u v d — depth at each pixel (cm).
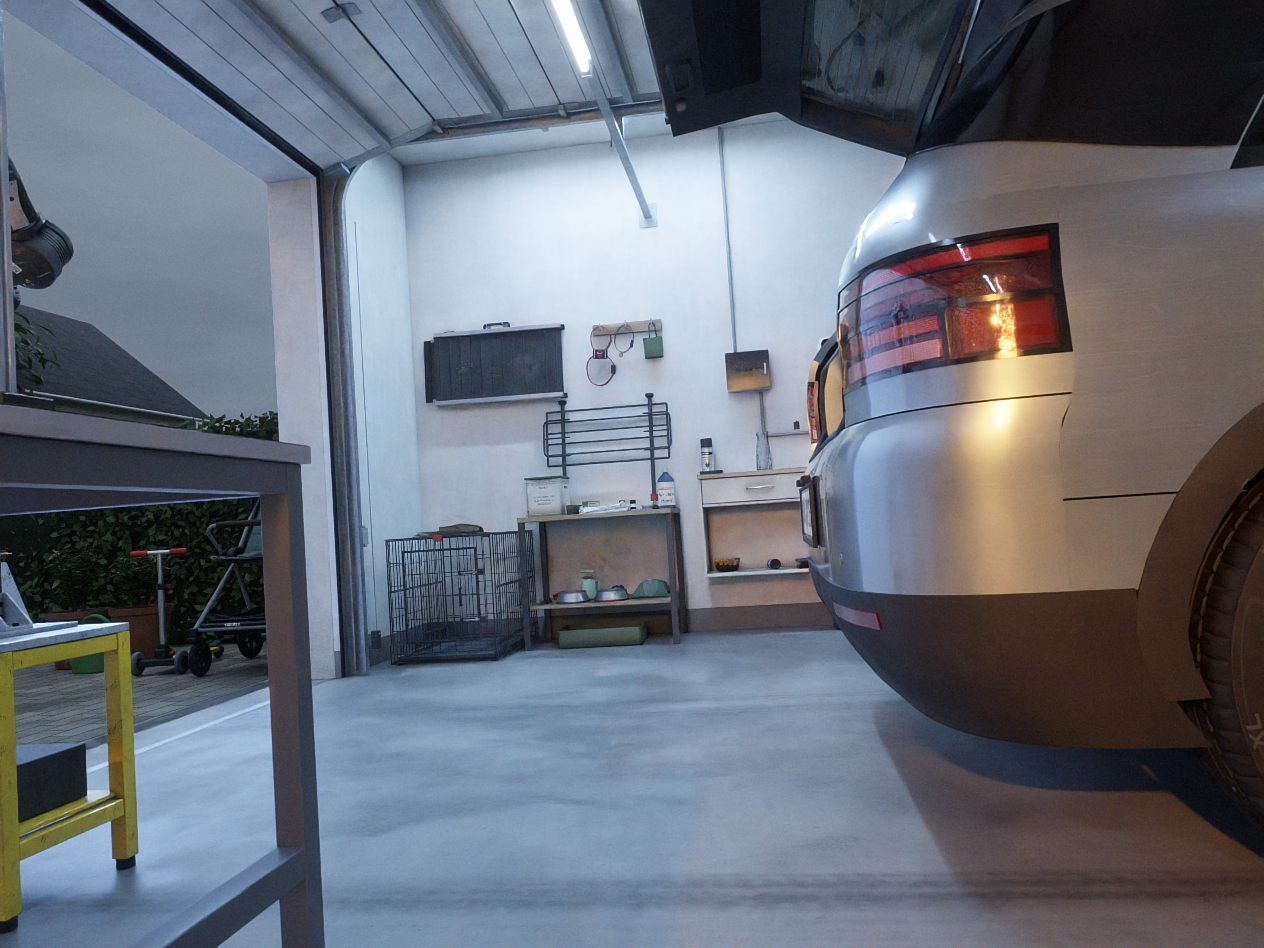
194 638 450.5
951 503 135.3
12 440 79.6
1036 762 216.9
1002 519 132.7
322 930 124.6
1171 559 128.0
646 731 274.9
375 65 363.3
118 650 185.6
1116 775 203.1
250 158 404.8
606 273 522.3
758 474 478.7
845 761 228.4
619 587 501.6
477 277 532.6
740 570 494.7
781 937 136.3
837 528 162.4
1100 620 130.3
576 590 489.0
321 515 424.4
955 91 158.4
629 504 516.1
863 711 282.7
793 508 502.9
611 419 519.1
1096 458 129.7
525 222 529.7
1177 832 167.4
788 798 201.9
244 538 502.5
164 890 171.3
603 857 173.6
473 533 461.5
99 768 272.7
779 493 477.8
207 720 338.3
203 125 370.4
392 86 380.9
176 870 181.6
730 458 509.3
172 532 618.3
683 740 260.8
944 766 218.5
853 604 156.2
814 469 200.8
